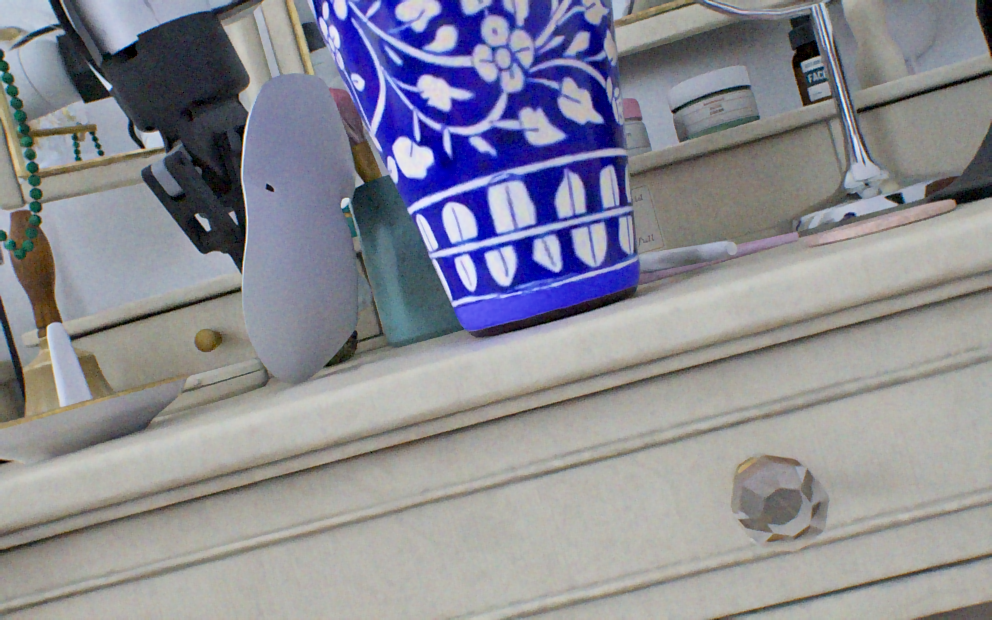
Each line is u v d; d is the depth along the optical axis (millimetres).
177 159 438
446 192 302
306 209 377
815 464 269
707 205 579
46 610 294
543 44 288
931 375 265
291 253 366
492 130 289
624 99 595
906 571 268
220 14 480
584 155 299
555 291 300
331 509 283
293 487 284
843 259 248
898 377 262
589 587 275
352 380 288
